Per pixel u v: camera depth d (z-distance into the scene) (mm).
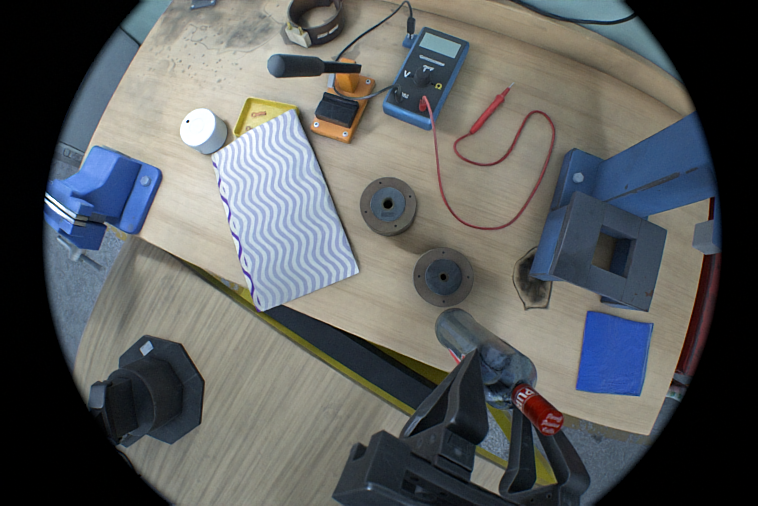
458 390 141
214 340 518
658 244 359
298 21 518
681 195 276
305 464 482
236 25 528
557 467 137
